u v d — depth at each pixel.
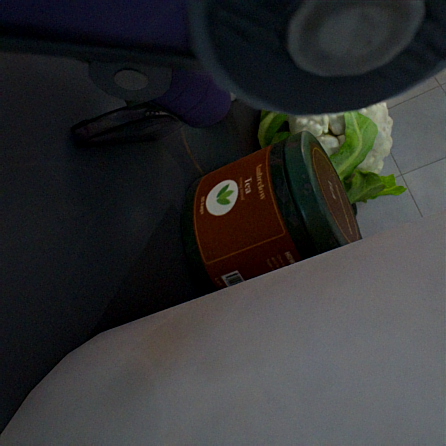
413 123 0.648
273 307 0.089
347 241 0.199
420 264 0.077
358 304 0.076
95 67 0.078
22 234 0.127
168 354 0.092
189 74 0.092
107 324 0.142
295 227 0.185
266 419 0.066
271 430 0.065
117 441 0.078
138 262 0.170
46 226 0.136
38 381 0.112
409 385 0.059
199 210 0.210
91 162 0.171
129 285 0.160
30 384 0.110
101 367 0.101
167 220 0.204
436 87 0.664
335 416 0.061
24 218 0.130
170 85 0.089
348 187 0.339
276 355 0.075
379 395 0.060
